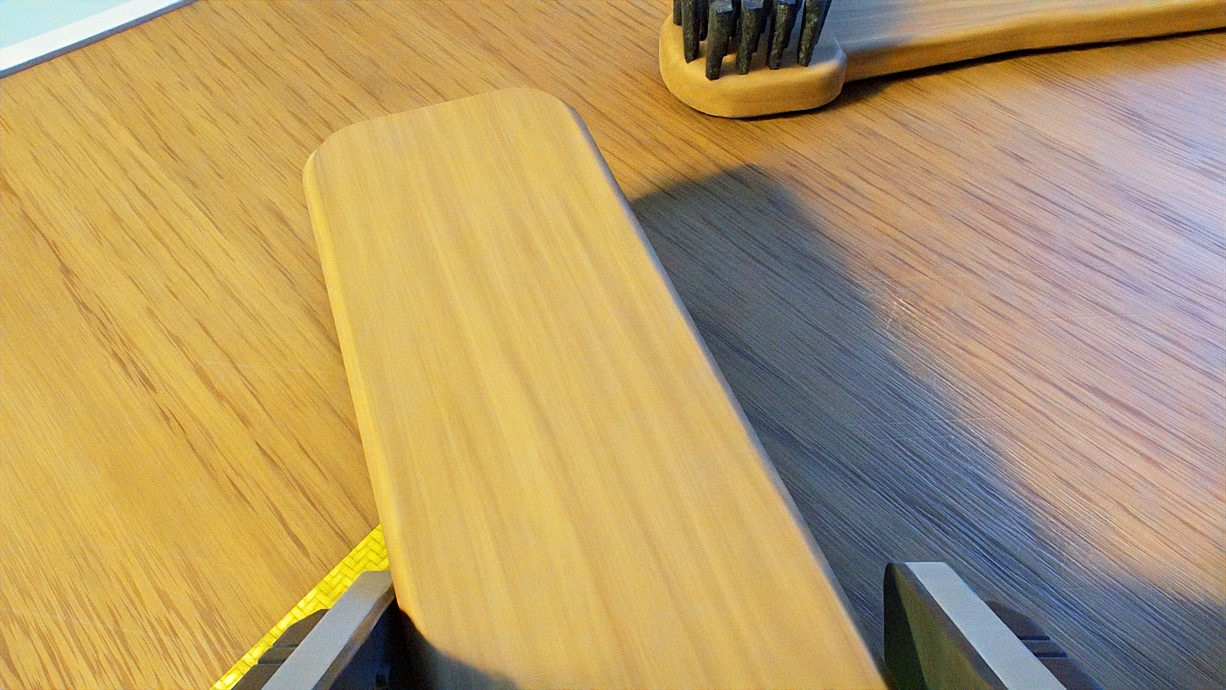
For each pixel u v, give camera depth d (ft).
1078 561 0.488
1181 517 0.501
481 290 0.448
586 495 0.375
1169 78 0.727
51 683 0.475
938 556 0.492
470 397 0.408
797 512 0.377
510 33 0.812
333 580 0.496
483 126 0.527
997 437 0.536
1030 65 0.747
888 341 0.582
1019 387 0.556
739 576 0.352
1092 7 0.727
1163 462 0.521
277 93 0.773
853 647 0.334
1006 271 0.614
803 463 0.531
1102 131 0.694
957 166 0.679
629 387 0.409
